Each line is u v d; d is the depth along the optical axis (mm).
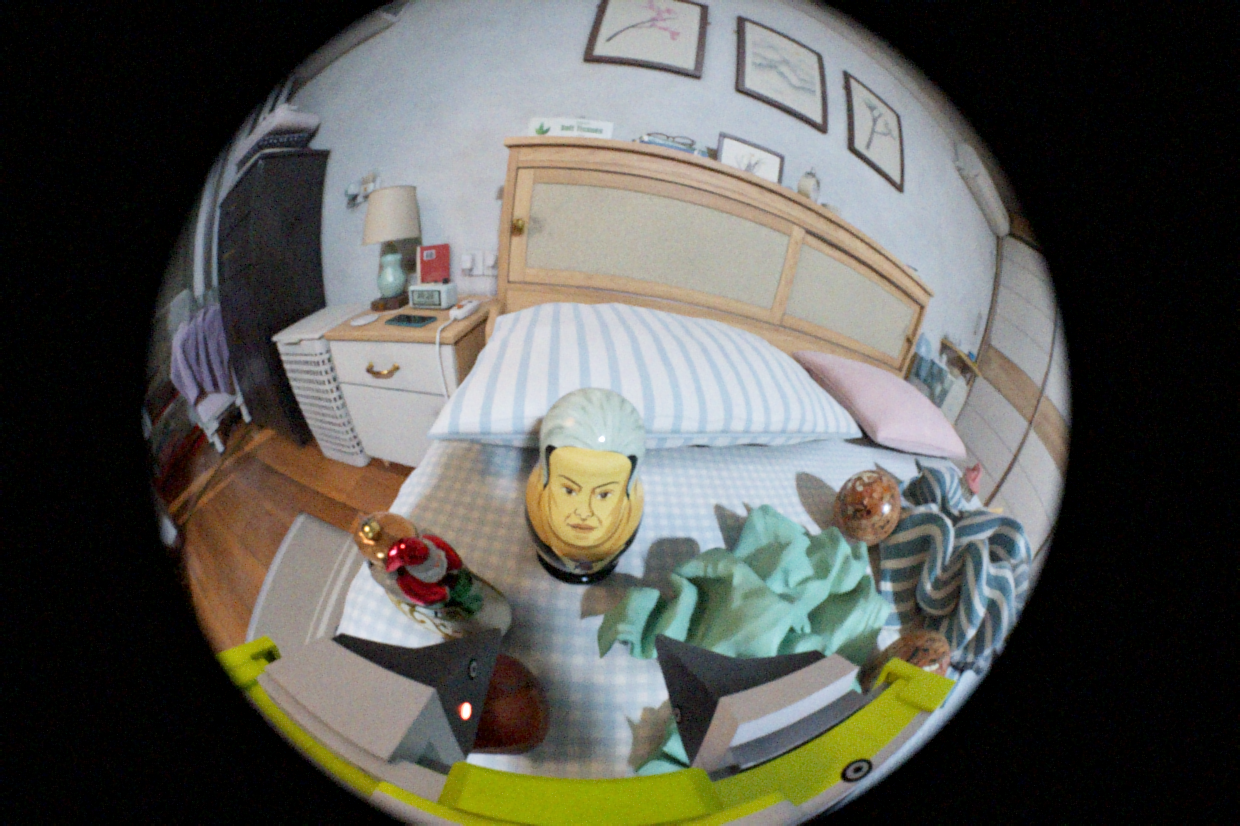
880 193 564
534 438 291
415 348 591
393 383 643
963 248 508
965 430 1001
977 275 544
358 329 567
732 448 411
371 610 144
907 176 452
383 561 100
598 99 536
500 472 317
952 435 410
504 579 212
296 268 600
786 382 379
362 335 554
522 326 423
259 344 512
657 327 434
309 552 492
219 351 444
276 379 626
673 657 71
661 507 306
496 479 307
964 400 929
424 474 295
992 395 701
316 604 378
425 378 636
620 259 679
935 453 417
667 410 314
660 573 237
